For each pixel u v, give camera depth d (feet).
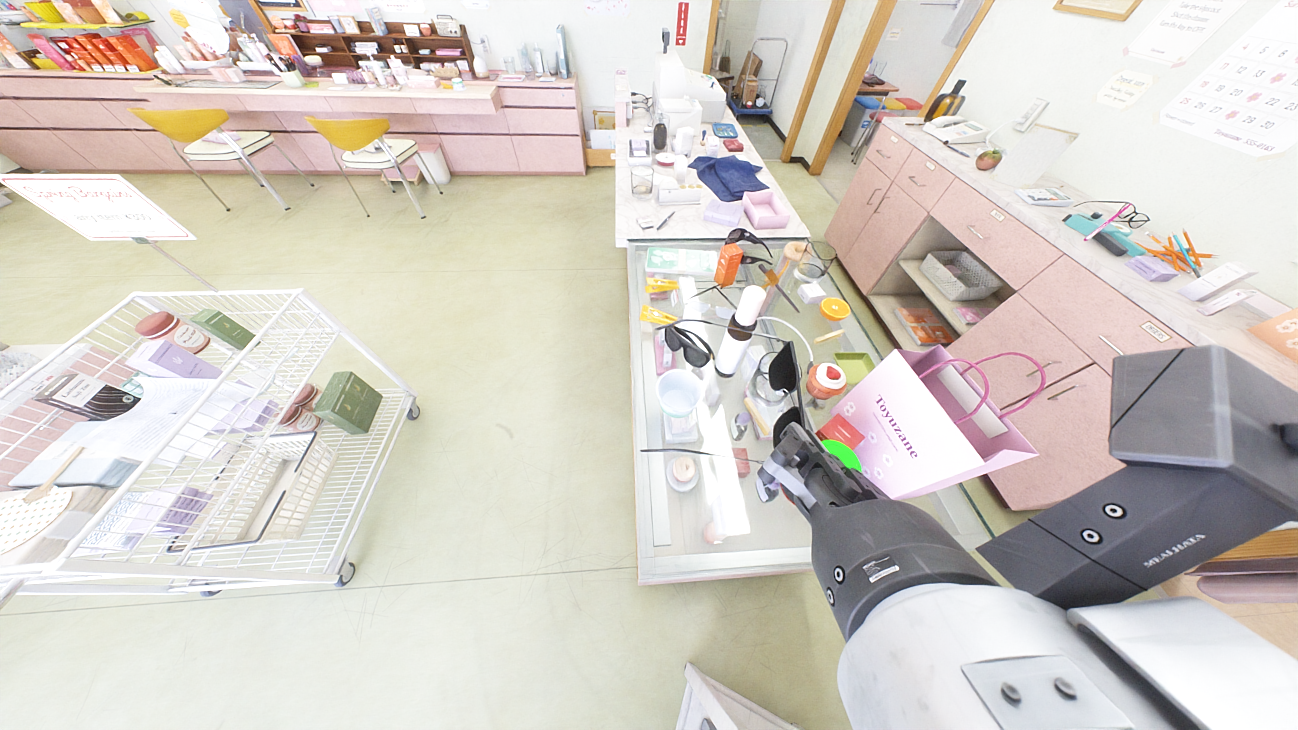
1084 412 3.681
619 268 7.776
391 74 8.507
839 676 0.446
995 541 0.444
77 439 2.760
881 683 0.379
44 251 7.473
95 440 2.751
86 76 7.946
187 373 3.066
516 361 6.007
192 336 3.483
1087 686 0.302
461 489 4.612
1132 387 0.378
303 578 3.297
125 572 2.147
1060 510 0.401
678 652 3.635
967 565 0.468
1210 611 0.325
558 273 7.589
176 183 9.528
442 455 4.898
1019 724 0.293
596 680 3.478
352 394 4.323
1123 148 4.215
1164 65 3.878
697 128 5.126
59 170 9.611
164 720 3.208
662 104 4.957
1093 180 4.493
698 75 5.714
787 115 12.720
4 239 7.692
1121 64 4.210
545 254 8.017
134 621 3.646
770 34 13.941
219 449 2.820
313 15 8.207
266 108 8.140
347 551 4.115
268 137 8.458
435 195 9.590
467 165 10.149
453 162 10.055
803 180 10.990
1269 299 3.171
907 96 12.686
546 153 10.023
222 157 7.794
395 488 4.591
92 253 7.485
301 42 8.530
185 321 3.612
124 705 3.259
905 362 1.609
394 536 4.232
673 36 8.952
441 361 5.952
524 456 4.930
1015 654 0.332
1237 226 3.447
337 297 6.872
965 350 4.961
